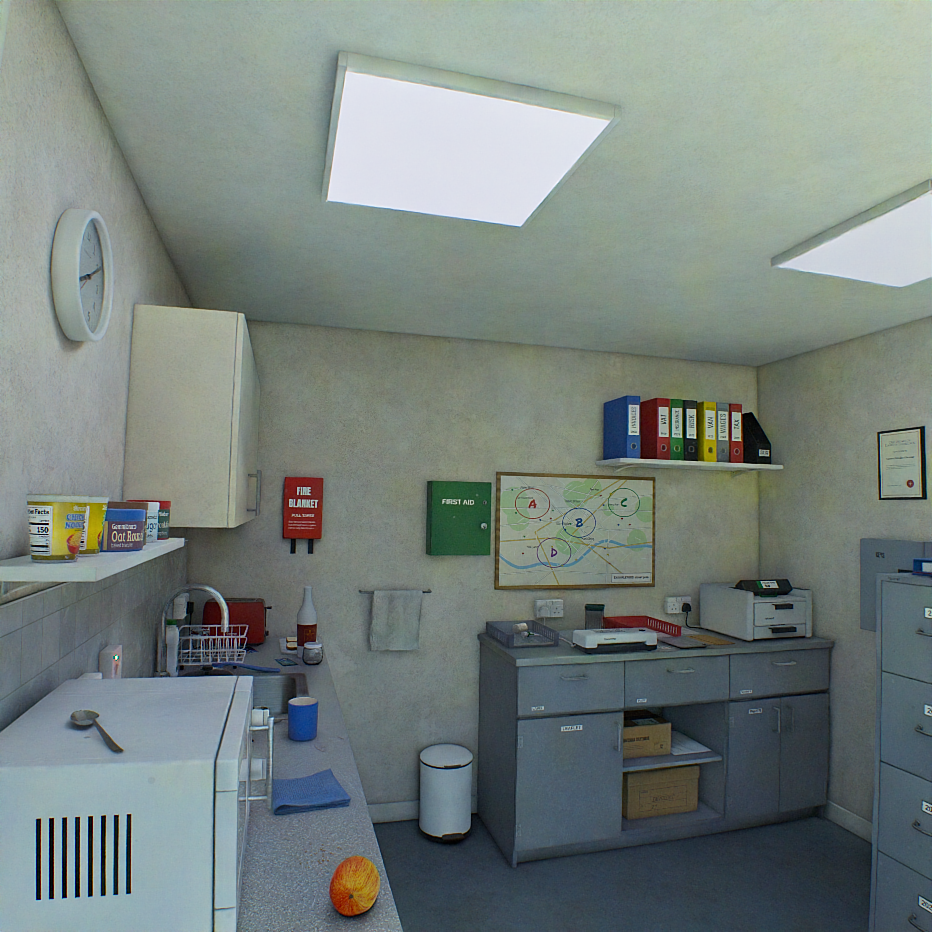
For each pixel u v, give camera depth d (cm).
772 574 362.6
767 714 304.7
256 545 302.0
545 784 273.5
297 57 123.4
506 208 180.9
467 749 308.8
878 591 225.4
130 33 115.8
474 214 185.1
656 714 316.6
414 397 325.9
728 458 341.0
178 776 85.0
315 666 247.8
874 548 287.8
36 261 108.7
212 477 181.8
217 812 86.0
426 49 120.9
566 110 134.3
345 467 314.9
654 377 362.7
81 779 81.9
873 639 295.5
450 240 211.3
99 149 139.2
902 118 135.8
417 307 283.9
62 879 80.4
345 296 270.3
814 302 262.0
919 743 206.0
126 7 109.2
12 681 102.3
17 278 101.4
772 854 279.8
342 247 218.5
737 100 133.3
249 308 288.5
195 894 84.6
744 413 371.1
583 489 345.4
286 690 230.6
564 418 346.7
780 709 307.3
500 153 152.2
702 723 316.4
